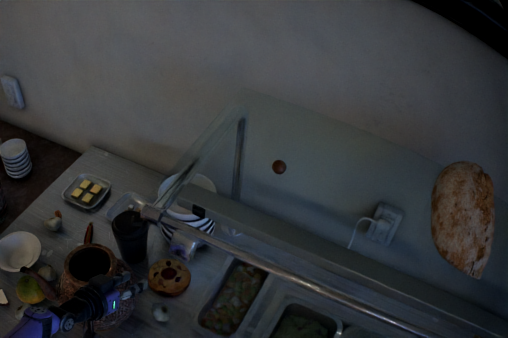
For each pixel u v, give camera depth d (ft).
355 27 2.576
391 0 2.270
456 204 2.030
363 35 2.578
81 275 3.758
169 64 3.716
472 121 2.374
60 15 4.004
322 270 3.804
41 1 4.005
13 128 5.705
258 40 3.094
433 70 2.384
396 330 3.304
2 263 3.910
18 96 5.175
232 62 3.354
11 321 3.668
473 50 2.037
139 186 4.614
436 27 2.161
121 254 3.955
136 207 4.428
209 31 3.277
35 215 4.443
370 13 2.436
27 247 4.101
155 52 3.710
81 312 2.638
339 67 2.852
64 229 4.306
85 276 3.770
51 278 3.842
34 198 4.867
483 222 1.904
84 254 3.379
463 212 1.987
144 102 4.184
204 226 3.761
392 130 2.897
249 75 3.346
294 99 3.253
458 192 2.042
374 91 2.798
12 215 4.724
